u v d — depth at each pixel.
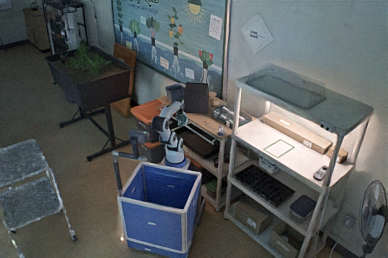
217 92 3.389
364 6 1.949
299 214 2.354
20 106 5.082
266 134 2.621
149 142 3.729
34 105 5.115
